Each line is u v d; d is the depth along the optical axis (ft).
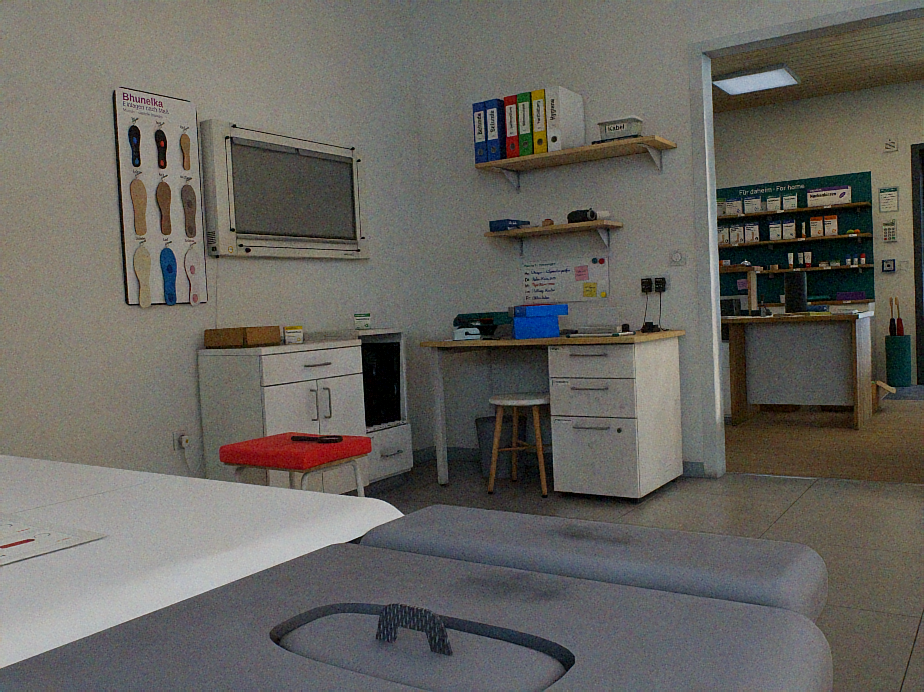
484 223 15.594
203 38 12.054
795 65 22.061
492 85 15.290
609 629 1.664
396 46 15.821
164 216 11.368
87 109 10.523
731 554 2.106
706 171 13.176
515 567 2.229
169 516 2.811
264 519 2.709
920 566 8.664
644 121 13.721
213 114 12.196
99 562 2.297
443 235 16.133
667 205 13.604
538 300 15.029
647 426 12.237
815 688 1.532
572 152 13.413
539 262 14.964
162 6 11.470
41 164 10.013
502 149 14.247
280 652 1.630
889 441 15.827
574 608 1.789
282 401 11.369
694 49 13.140
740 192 27.180
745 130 27.051
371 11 15.219
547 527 2.458
